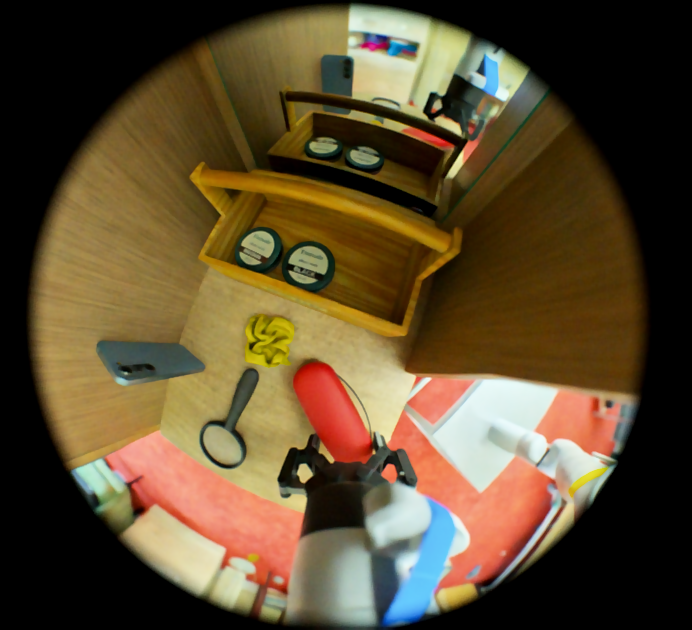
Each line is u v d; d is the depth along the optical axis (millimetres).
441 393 1031
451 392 1032
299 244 252
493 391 543
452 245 131
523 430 402
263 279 200
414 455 977
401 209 215
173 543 606
